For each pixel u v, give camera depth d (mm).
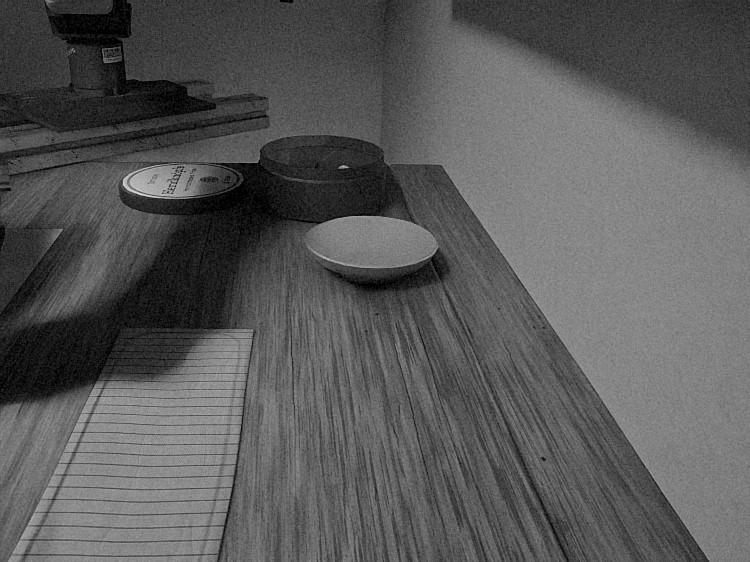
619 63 395
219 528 310
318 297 516
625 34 387
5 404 385
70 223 621
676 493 342
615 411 405
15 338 447
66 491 326
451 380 426
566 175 472
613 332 407
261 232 622
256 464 351
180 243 593
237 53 1293
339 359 442
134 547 299
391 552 305
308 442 368
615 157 401
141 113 801
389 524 319
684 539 319
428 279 551
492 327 487
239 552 301
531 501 336
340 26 1294
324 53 1311
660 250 354
